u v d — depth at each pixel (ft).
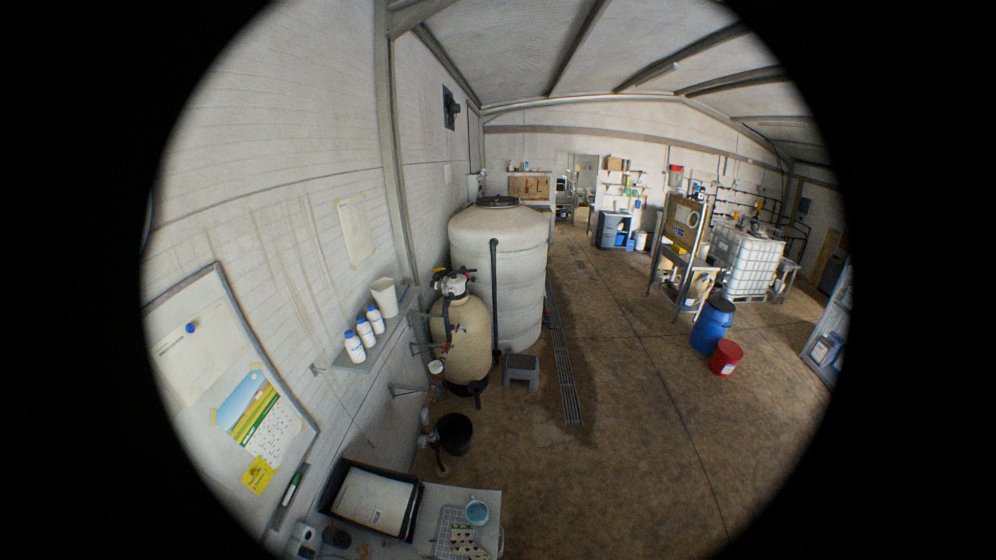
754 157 13.198
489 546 2.027
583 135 14.766
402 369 4.891
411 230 5.384
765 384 5.609
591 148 15.111
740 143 13.000
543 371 7.668
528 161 15.934
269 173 1.746
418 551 1.913
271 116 1.600
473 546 1.989
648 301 11.038
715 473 3.799
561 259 15.872
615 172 15.674
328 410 2.575
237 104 1.190
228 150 1.246
